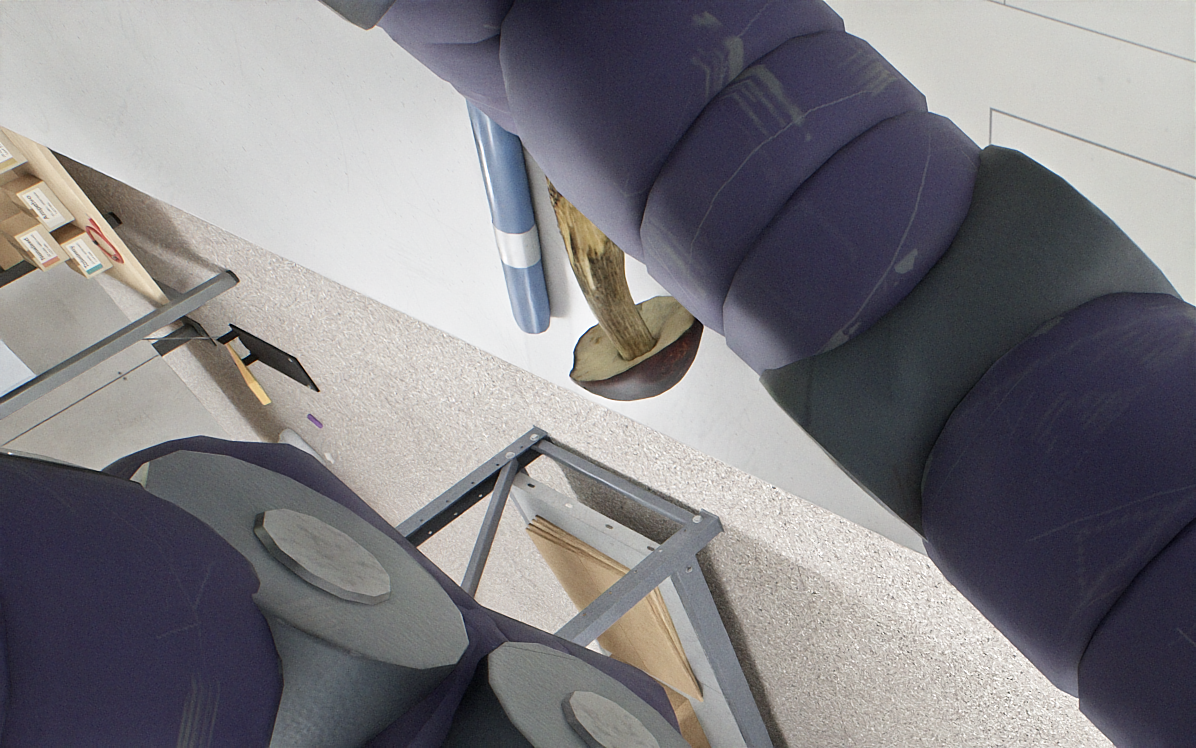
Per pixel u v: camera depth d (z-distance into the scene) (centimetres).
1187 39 14.5
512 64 6.1
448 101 26.2
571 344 31.9
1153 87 15.2
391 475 373.9
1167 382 5.3
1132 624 5.1
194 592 5.2
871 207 5.8
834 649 257.9
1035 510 5.4
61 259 302.0
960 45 16.6
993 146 6.1
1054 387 5.4
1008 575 5.6
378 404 324.4
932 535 6.1
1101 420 5.2
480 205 29.0
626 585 231.4
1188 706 5.0
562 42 5.8
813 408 6.0
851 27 17.5
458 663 6.9
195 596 5.2
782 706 311.0
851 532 210.3
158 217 316.3
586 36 5.8
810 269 5.9
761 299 6.1
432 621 6.7
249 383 336.1
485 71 6.7
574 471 271.6
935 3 16.3
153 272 361.7
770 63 5.8
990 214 5.8
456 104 26.1
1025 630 5.8
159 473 5.8
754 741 304.7
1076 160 16.9
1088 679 5.5
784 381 6.2
